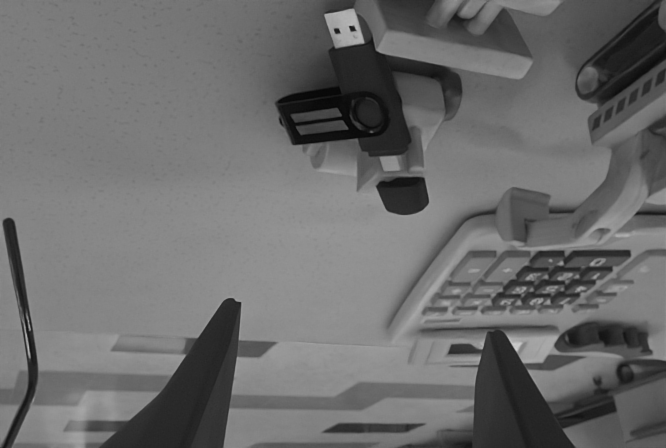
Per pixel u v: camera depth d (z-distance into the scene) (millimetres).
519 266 427
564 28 268
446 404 4388
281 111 277
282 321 530
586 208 295
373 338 583
